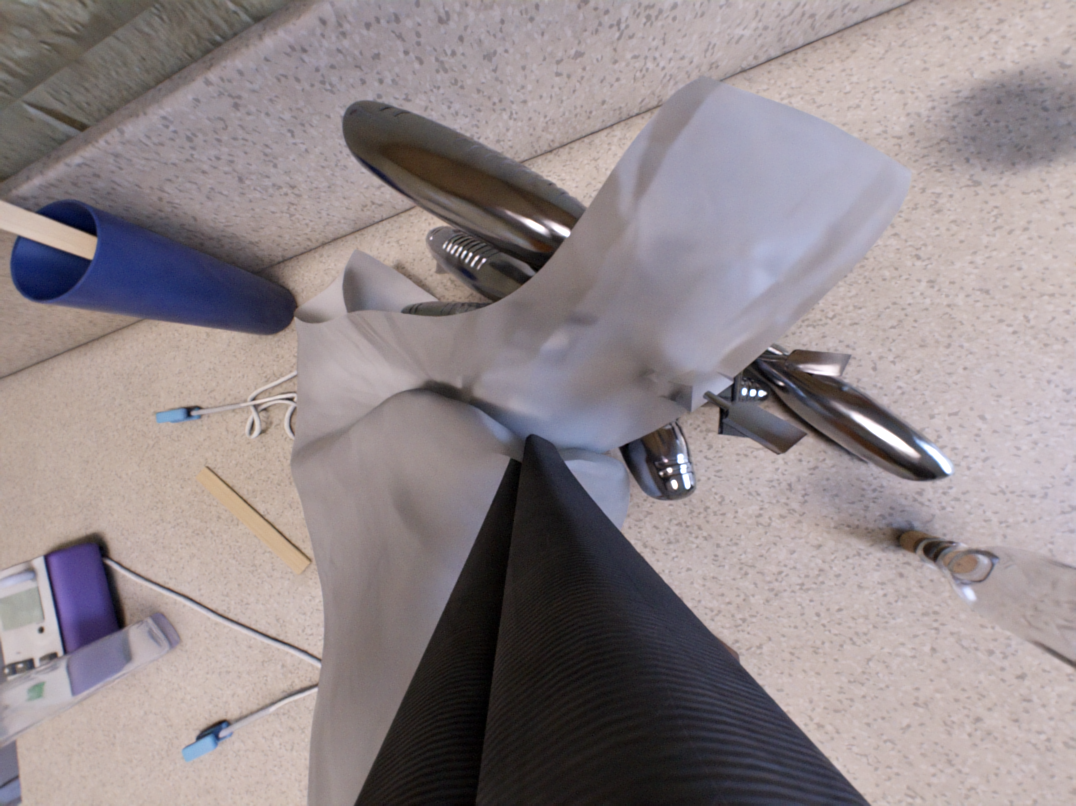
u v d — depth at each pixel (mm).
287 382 231
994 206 145
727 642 155
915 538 138
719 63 165
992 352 141
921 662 138
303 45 121
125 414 268
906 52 157
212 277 181
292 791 204
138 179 156
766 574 154
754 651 153
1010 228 143
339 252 229
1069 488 132
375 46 127
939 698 136
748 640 153
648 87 169
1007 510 136
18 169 153
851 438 131
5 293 208
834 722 143
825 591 148
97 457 272
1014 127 145
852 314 154
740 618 155
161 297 165
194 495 243
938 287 147
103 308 157
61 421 287
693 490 100
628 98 173
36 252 159
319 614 210
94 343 285
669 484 97
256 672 218
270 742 211
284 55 123
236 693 220
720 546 159
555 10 128
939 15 155
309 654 209
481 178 73
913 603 140
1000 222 144
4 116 133
